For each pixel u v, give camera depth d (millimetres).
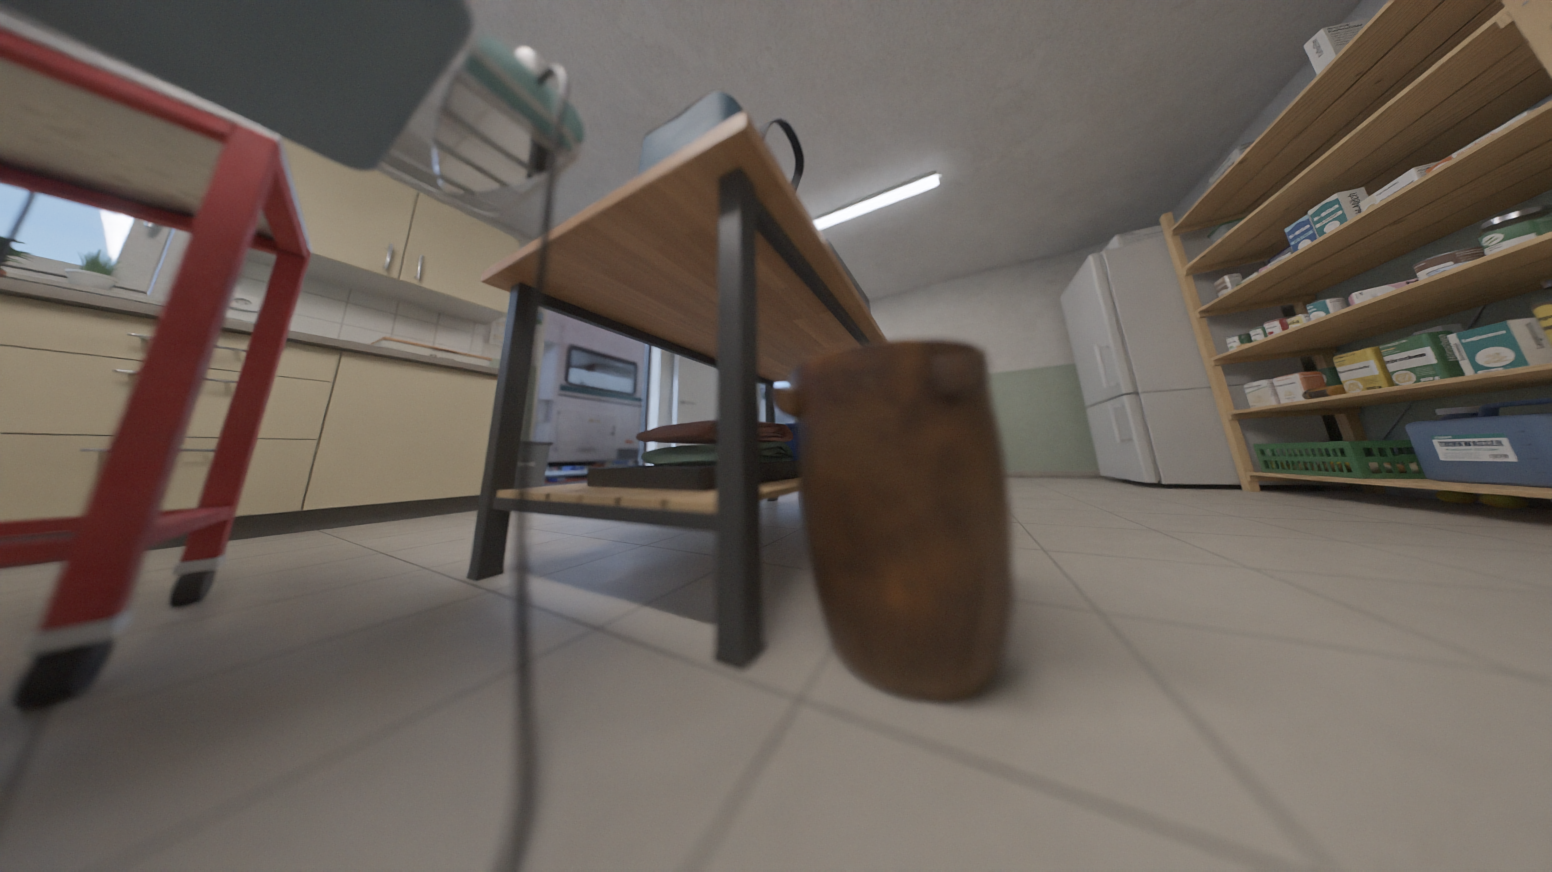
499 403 660
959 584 268
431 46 323
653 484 558
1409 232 1035
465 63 350
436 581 595
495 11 1148
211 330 386
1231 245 1463
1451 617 386
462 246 1713
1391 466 1055
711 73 1349
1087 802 194
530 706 214
